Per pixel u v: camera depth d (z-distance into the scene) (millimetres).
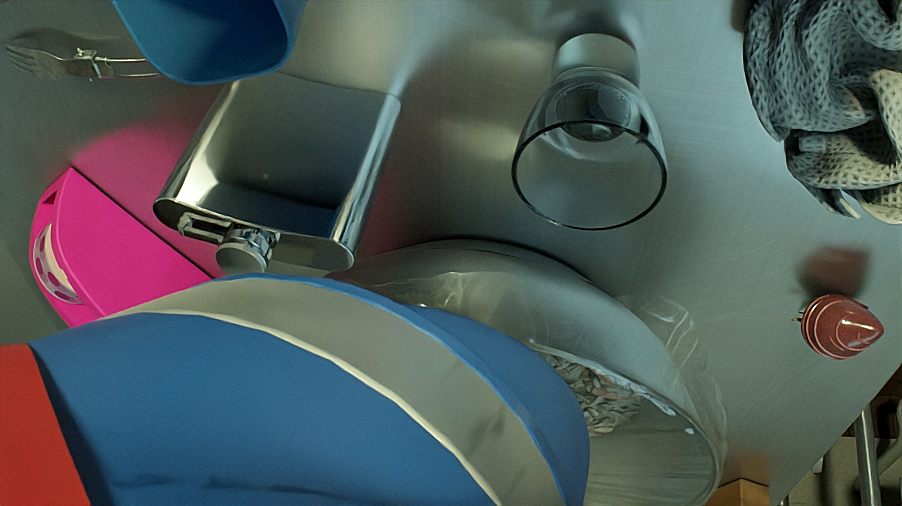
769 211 409
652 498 482
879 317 457
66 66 403
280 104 383
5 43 417
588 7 342
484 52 369
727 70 352
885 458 1743
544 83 376
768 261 436
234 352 67
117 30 396
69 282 460
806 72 319
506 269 390
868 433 1402
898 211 342
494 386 90
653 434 492
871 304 449
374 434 64
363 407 67
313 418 61
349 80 394
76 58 398
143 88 423
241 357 66
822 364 500
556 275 400
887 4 312
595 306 387
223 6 299
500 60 371
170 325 70
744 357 506
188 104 426
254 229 329
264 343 71
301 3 264
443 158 422
